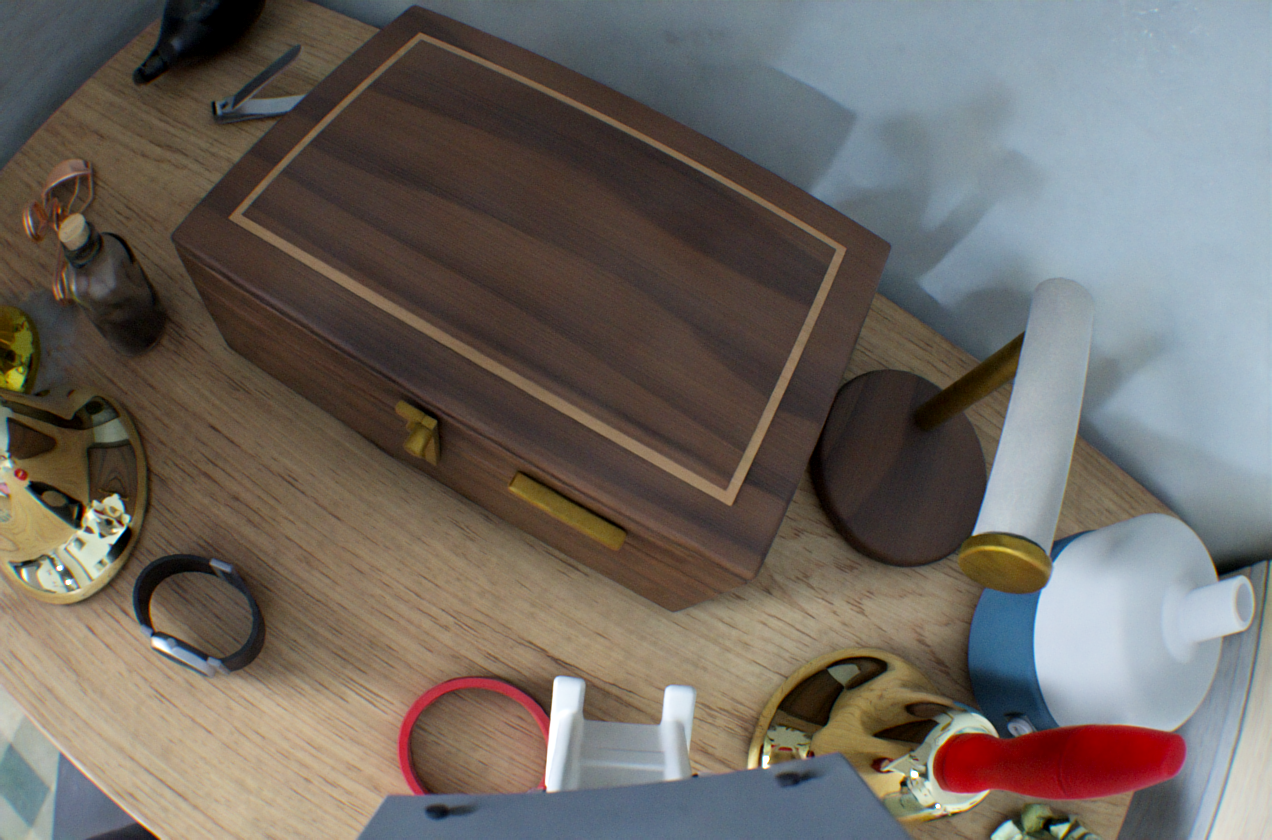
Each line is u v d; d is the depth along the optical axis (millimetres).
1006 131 326
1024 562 228
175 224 364
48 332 322
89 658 272
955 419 408
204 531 312
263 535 319
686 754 242
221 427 332
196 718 279
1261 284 288
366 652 312
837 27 329
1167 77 243
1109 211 325
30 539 245
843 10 318
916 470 388
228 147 389
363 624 316
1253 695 352
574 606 341
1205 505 449
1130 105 268
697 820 144
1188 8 207
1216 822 312
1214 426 387
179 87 398
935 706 273
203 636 294
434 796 166
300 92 414
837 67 350
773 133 411
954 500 388
